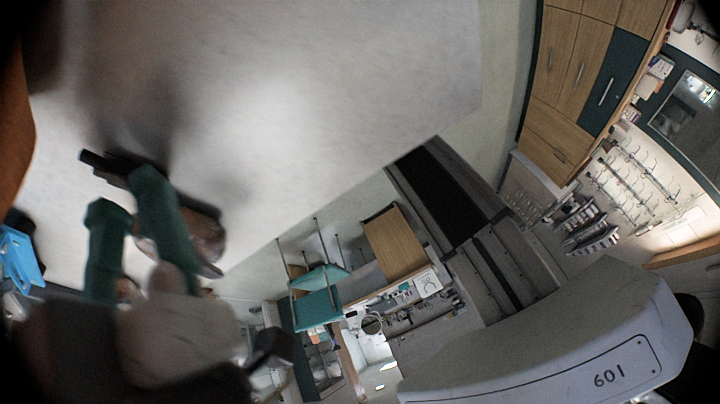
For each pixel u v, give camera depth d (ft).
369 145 0.492
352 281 6.390
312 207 0.593
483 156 6.393
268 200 0.498
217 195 0.413
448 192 1.596
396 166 2.097
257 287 7.713
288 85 0.307
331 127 0.411
